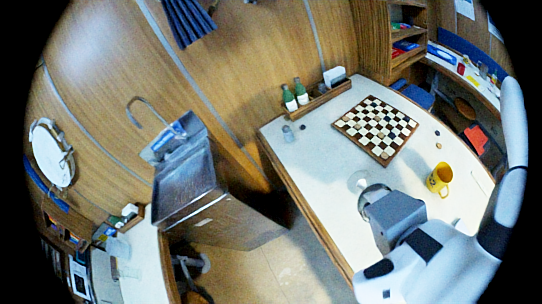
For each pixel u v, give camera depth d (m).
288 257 1.017
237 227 0.697
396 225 0.130
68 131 0.280
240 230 0.734
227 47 0.523
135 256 0.559
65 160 0.261
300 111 0.737
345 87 0.755
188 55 0.476
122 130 0.495
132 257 0.559
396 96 0.631
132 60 0.365
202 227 0.578
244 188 0.715
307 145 0.651
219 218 0.582
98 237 0.696
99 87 0.328
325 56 0.719
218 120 0.713
